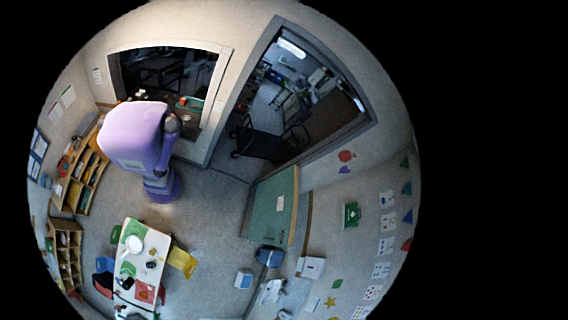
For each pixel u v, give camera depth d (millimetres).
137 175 1659
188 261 1295
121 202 1459
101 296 633
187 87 2548
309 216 1469
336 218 1033
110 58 318
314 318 443
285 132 2230
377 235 398
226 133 2398
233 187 2096
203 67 3014
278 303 1068
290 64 3326
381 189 493
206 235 1738
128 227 1026
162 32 262
